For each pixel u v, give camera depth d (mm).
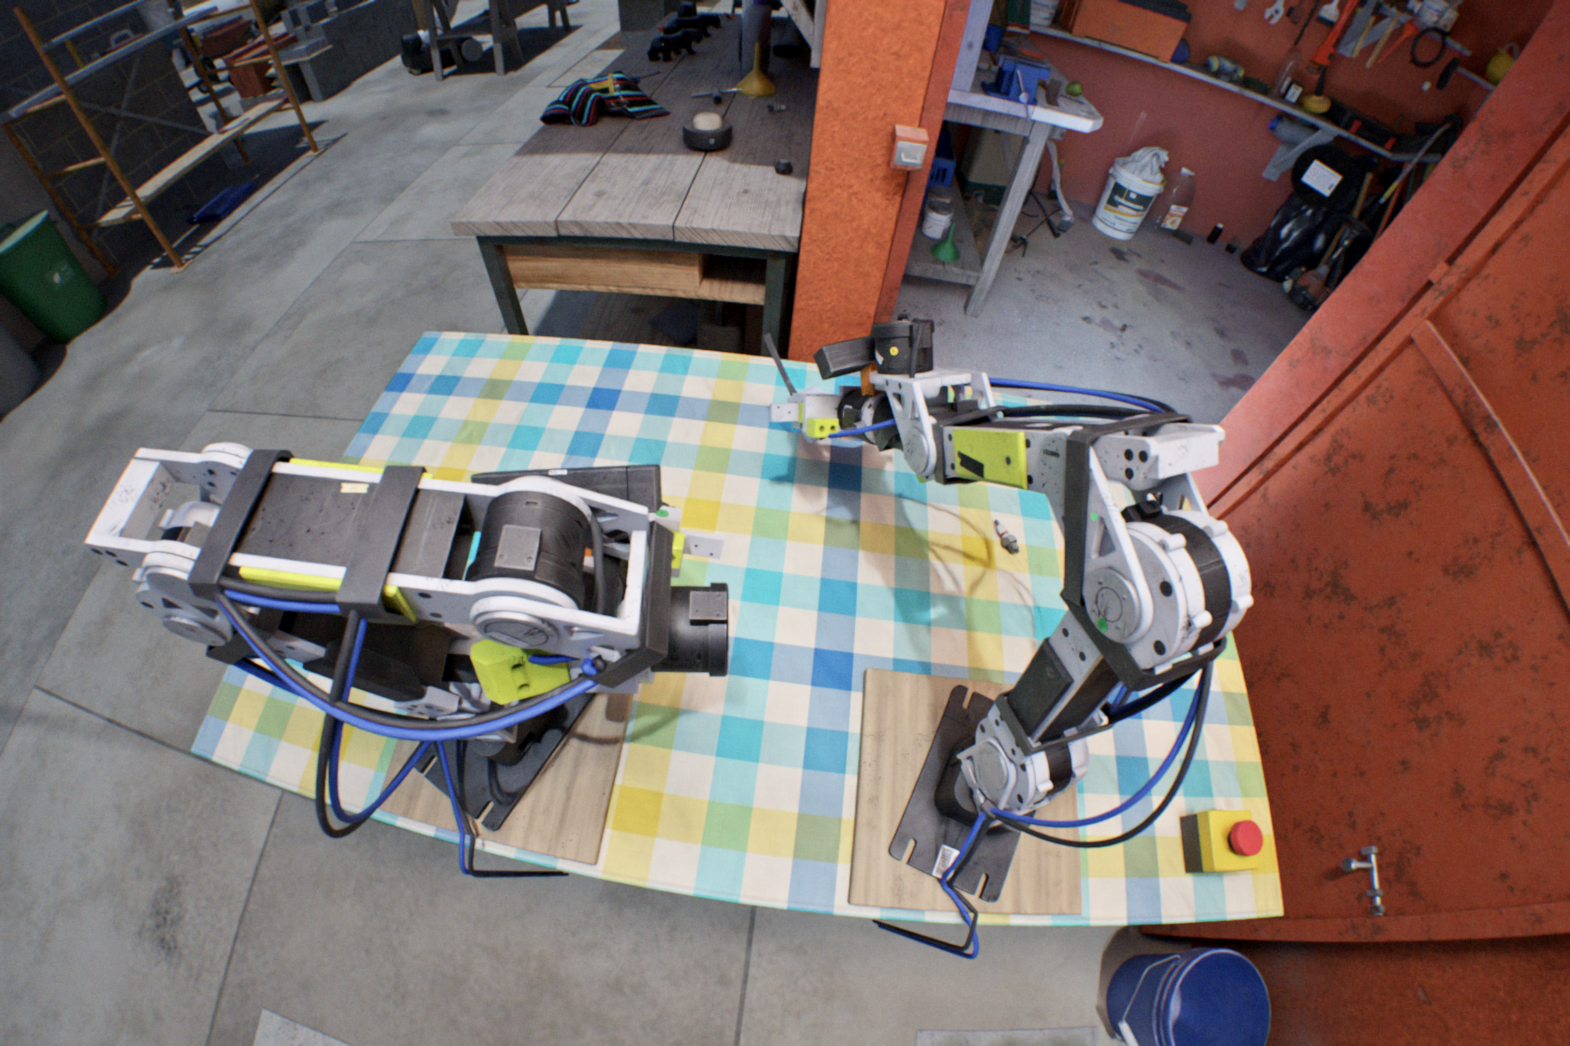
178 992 893
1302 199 2269
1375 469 750
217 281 2344
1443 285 600
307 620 336
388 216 2600
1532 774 408
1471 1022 429
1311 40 1839
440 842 1155
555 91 3622
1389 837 589
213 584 219
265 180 3004
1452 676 555
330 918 1039
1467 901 441
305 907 1044
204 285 2332
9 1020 749
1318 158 2099
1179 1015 962
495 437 841
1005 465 375
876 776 590
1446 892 474
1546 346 445
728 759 611
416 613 275
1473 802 477
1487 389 540
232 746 575
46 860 980
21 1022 757
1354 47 1627
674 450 836
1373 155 2010
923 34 595
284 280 2309
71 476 1663
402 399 883
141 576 260
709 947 1078
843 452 845
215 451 252
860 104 687
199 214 2696
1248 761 606
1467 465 572
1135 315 2325
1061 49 2268
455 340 963
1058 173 2542
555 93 3595
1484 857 439
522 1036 958
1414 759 586
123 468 1687
